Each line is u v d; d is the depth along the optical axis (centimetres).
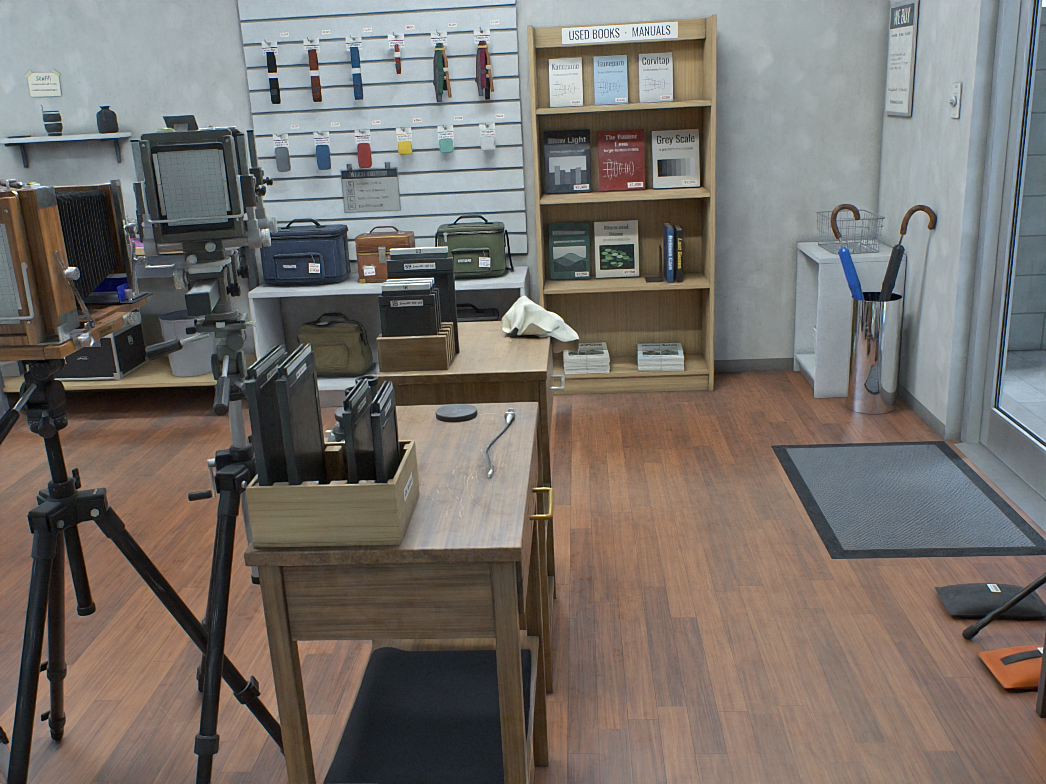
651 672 238.4
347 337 455.2
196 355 449.5
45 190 155.7
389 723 171.9
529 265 467.4
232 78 449.6
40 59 452.1
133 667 252.3
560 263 458.6
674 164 442.5
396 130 443.4
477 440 168.5
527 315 237.3
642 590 276.9
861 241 449.1
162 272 424.1
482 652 192.2
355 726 168.7
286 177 459.2
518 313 236.0
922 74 386.4
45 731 228.1
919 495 327.3
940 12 365.3
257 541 132.1
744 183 450.1
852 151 443.1
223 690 240.4
